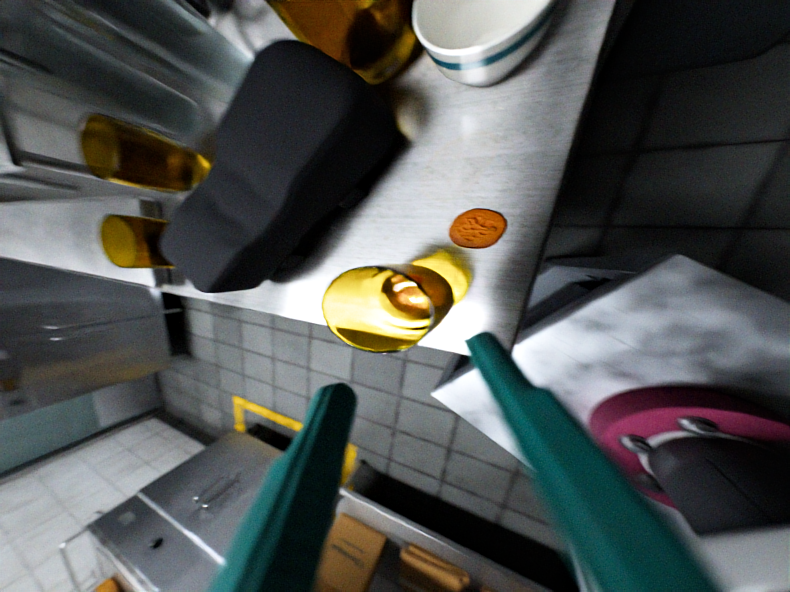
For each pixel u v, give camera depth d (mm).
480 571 1048
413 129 197
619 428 260
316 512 65
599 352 291
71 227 438
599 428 279
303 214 199
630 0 327
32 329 1297
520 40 127
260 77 153
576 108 156
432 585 1106
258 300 316
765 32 553
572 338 299
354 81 138
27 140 483
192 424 2355
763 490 176
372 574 1126
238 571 51
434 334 228
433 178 199
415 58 185
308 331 1470
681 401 244
